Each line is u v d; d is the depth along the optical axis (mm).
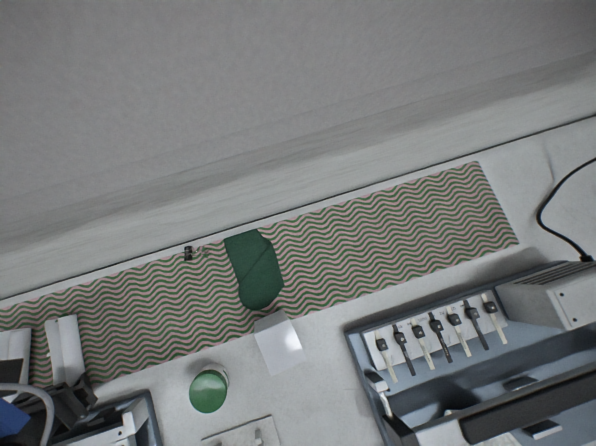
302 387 401
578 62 235
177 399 398
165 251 437
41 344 411
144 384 402
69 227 238
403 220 445
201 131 67
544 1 60
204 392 355
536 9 61
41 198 77
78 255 331
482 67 83
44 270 349
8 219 82
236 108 62
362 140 255
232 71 51
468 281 428
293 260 434
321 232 442
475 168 461
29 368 405
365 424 392
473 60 74
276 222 445
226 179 243
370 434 389
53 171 64
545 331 387
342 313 420
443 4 51
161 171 83
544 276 369
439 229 442
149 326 416
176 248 438
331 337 413
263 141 85
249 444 383
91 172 69
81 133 55
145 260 435
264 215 442
